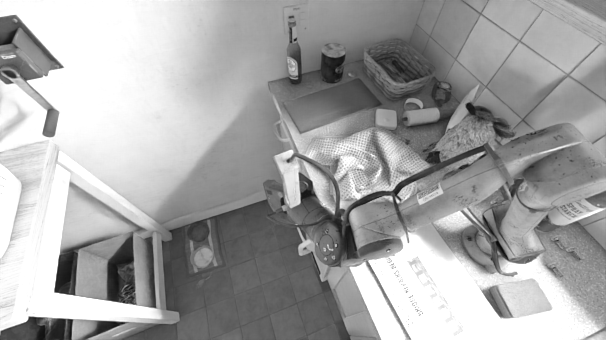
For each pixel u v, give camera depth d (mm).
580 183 246
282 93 944
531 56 669
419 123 834
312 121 860
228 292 1415
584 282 598
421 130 848
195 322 1338
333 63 900
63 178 858
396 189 354
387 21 954
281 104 913
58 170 847
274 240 1571
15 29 606
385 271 603
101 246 1288
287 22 816
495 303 575
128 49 728
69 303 718
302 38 888
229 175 1382
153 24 700
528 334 543
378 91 950
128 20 674
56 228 768
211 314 1357
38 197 728
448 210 300
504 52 729
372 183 716
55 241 751
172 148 1085
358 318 880
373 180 715
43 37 640
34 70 609
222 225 1622
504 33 714
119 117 886
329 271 1169
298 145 814
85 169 1014
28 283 625
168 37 739
